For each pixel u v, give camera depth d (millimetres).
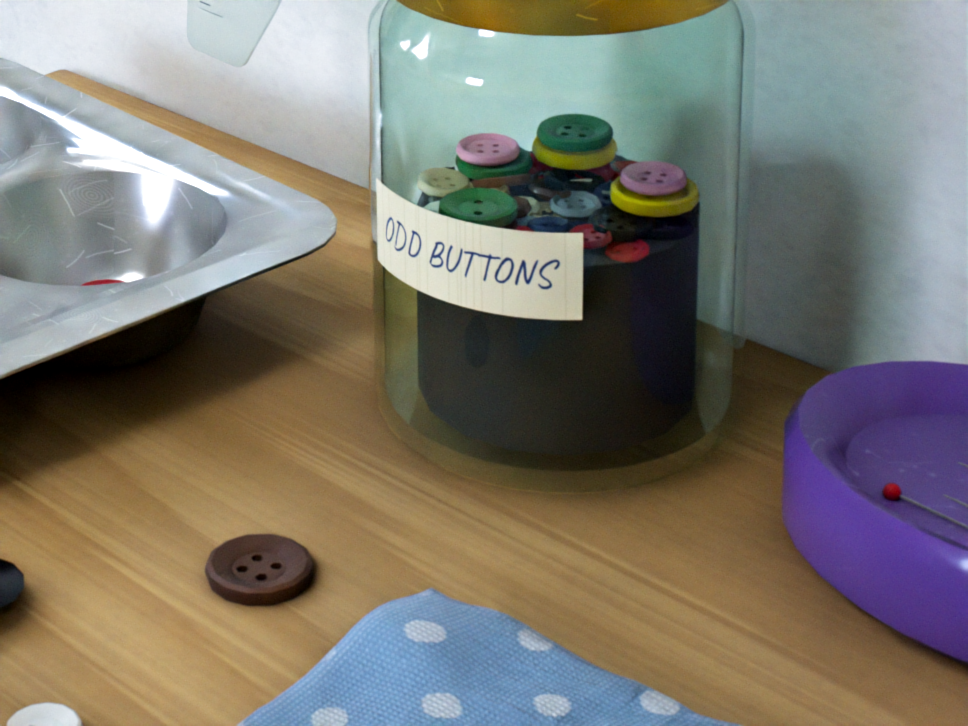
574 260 490
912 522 451
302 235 578
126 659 464
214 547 500
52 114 660
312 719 434
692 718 430
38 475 531
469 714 431
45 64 789
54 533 508
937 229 531
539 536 498
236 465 531
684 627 465
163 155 629
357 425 545
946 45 517
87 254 621
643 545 493
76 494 523
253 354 580
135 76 751
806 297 565
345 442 538
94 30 762
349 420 548
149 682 456
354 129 676
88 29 765
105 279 608
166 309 544
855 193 546
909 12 522
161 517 512
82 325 538
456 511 509
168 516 512
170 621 475
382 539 500
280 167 688
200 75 725
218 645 467
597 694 436
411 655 446
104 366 576
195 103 731
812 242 559
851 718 436
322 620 473
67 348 528
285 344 584
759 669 451
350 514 509
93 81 760
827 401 496
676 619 467
